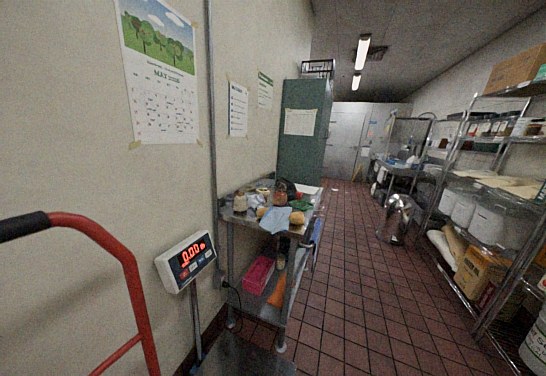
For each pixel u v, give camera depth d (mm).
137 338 432
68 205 443
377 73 3923
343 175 6017
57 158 412
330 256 2154
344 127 5618
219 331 1276
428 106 3988
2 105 335
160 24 566
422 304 1603
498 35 2295
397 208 2355
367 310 1510
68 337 490
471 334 1361
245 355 1061
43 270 423
